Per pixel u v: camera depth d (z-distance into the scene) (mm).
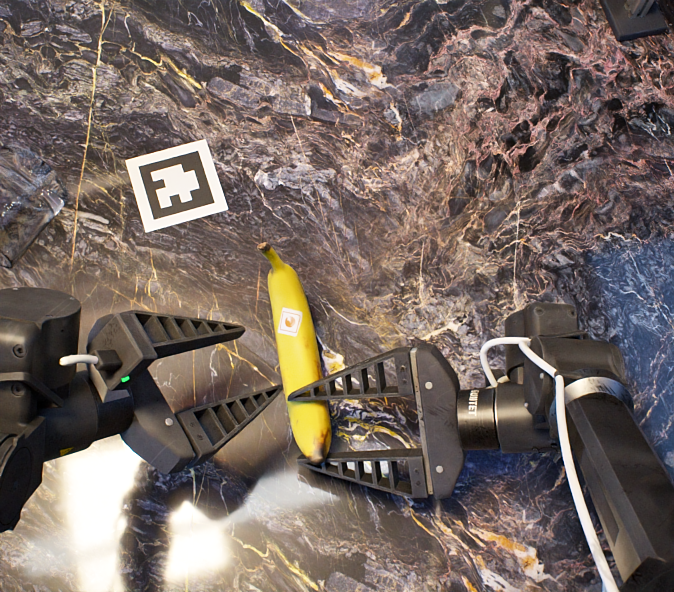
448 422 669
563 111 921
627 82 939
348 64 927
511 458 783
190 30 931
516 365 665
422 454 689
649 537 415
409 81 923
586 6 973
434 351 672
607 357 574
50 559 730
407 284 839
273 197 864
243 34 933
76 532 739
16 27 920
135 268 829
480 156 895
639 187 892
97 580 726
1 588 719
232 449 772
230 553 740
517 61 941
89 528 740
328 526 752
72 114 886
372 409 792
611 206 882
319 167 880
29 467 480
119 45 919
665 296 849
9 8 928
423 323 825
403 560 745
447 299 835
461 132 904
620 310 841
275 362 803
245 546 742
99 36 922
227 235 847
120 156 871
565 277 851
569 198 883
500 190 882
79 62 909
